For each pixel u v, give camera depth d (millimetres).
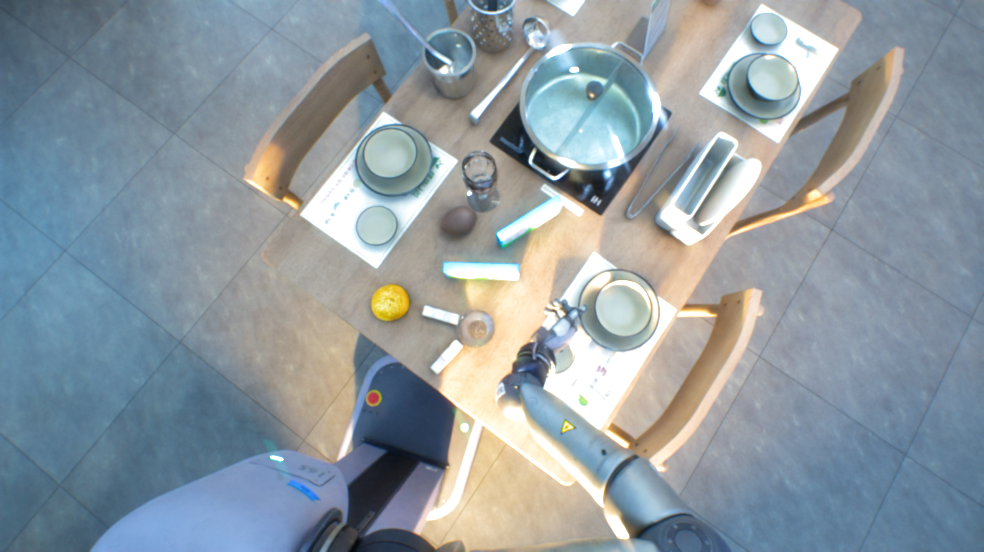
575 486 1506
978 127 1787
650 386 1574
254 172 874
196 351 1581
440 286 901
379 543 406
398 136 922
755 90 976
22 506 1476
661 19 965
